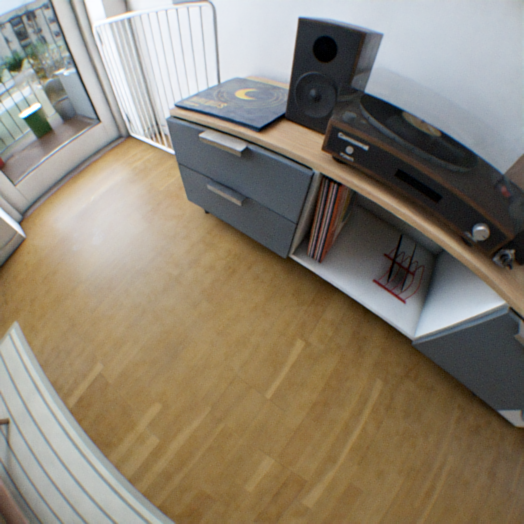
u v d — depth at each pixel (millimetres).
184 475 556
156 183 1071
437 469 529
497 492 436
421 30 295
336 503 515
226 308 790
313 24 276
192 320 769
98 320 759
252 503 523
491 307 353
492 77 263
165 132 1281
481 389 510
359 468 561
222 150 534
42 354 689
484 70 266
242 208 689
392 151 315
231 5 480
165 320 767
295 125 493
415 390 660
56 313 763
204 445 599
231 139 488
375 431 610
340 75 336
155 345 729
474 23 198
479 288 423
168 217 967
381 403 648
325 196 513
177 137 593
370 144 331
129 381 673
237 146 474
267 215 638
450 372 577
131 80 835
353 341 742
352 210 816
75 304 783
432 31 280
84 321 755
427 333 568
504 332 338
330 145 384
